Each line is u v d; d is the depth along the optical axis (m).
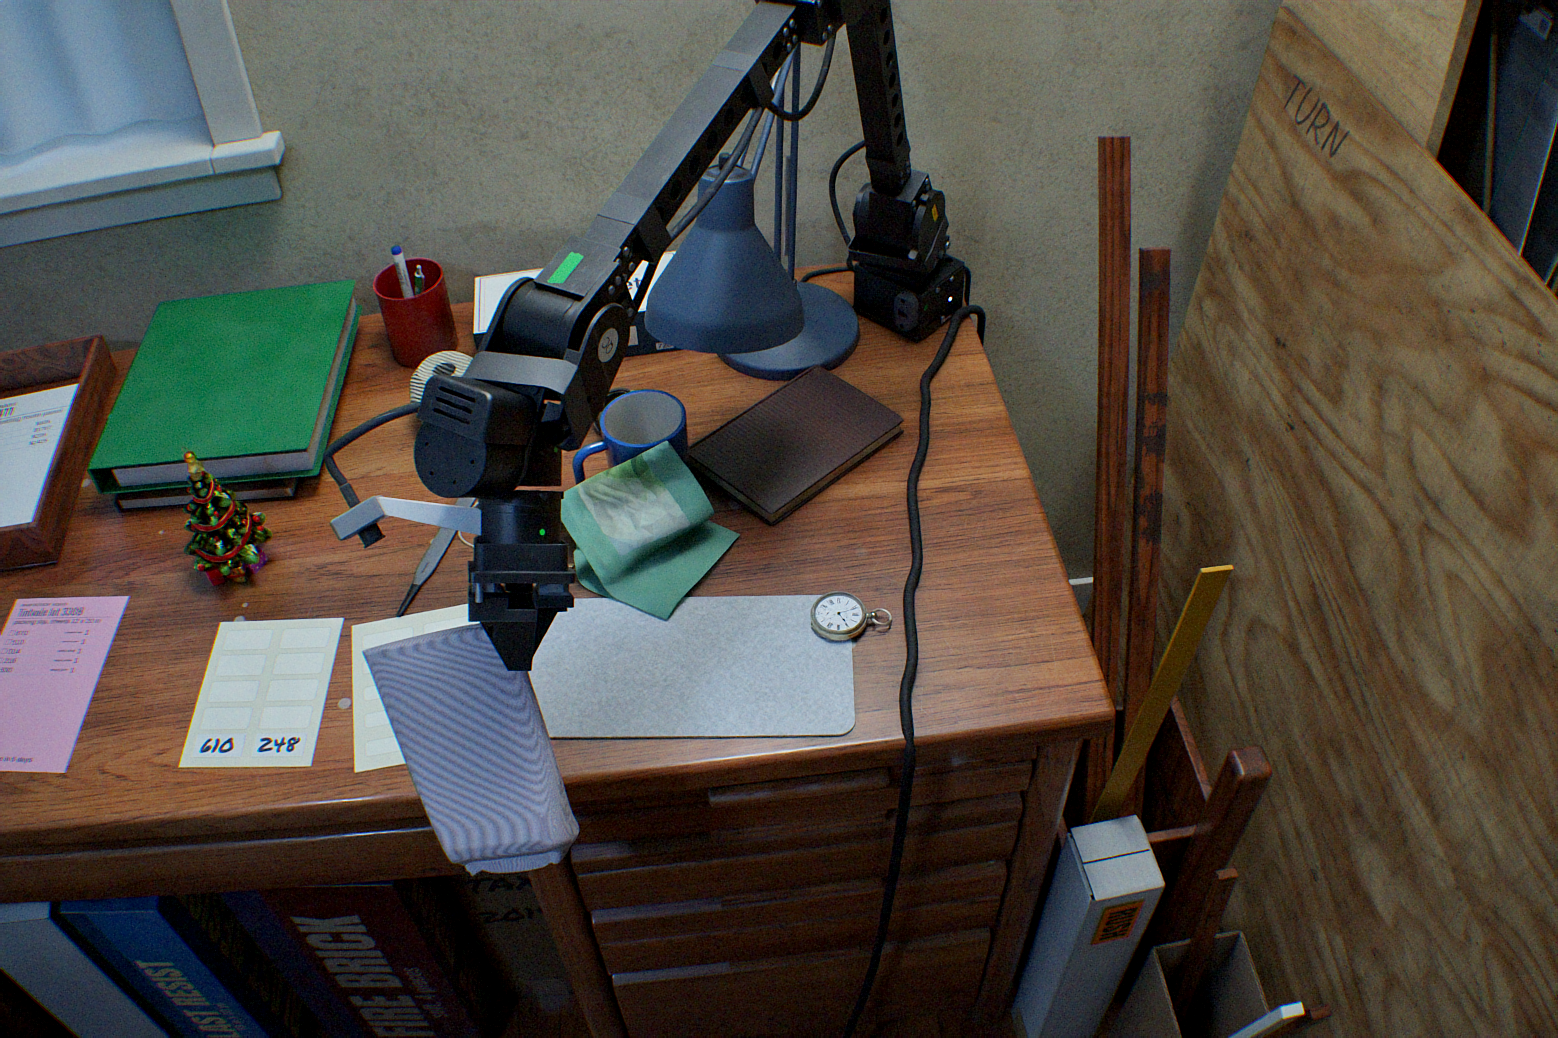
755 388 1.413
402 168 1.415
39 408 1.429
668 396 1.261
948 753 1.113
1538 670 1.001
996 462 1.325
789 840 1.232
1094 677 1.134
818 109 1.433
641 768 1.082
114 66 1.305
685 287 1.120
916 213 1.330
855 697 1.127
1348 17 1.223
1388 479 1.225
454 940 1.524
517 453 0.822
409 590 1.217
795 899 1.330
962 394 1.399
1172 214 1.595
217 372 1.355
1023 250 1.613
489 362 0.831
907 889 1.340
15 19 1.237
